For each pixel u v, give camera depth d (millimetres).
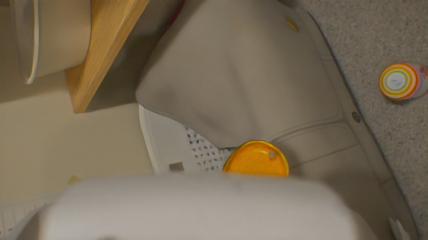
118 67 691
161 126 631
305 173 323
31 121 536
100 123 611
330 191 66
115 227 56
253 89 366
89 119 601
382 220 342
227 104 469
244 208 58
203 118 548
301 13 467
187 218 56
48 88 578
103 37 428
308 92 364
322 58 427
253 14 377
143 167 626
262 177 69
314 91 374
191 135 659
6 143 499
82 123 589
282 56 366
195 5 431
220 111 489
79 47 462
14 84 545
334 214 59
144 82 570
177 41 472
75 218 56
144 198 59
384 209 354
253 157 295
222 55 420
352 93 509
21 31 545
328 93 393
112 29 401
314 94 371
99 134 600
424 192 439
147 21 794
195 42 449
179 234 56
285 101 342
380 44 467
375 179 371
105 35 422
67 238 55
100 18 431
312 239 57
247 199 59
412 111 442
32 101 551
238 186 63
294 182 68
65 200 60
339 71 438
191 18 439
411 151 448
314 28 457
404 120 451
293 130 334
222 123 511
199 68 471
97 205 58
